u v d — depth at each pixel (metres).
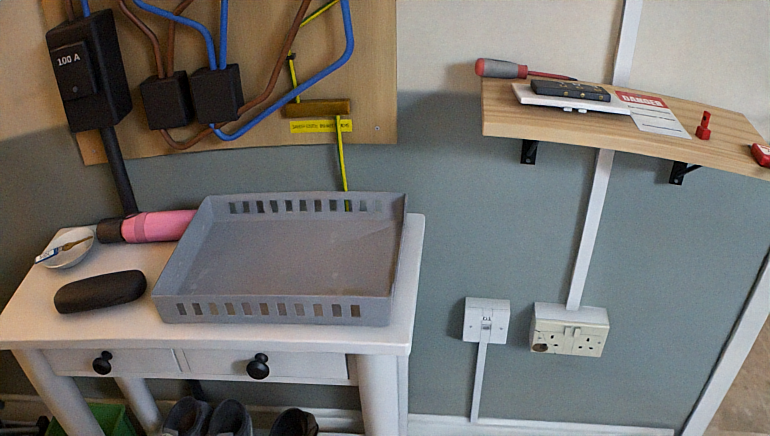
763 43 0.664
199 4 0.670
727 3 0.626
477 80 0.799
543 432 1.481
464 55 0.765
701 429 1.428
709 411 1.368
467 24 0.722
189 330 0.773
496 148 0.896
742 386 1.746
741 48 0.682
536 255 1.070
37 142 0.856
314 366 0.857
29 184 0.931
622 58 0.724
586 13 0.687
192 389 1.350
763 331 1.904
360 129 0.862
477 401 1.398
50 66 0.732
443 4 0.697
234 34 0.718
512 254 1.073
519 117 0.662
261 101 0.783
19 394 1.498
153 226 0.860
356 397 1.437
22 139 0.844
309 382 0.889
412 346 1.287
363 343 0.760
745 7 0.623
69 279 0.851
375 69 0.775
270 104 0.823
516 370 1.328
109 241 0.883
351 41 0.705
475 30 0.729
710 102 0.772
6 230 1.019
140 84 0.740
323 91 0.806
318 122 0.851
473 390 1.388
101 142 0.858
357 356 0.815
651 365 1.280
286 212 0.906
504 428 1.481
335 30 0.721
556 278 1.110
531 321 1.194
